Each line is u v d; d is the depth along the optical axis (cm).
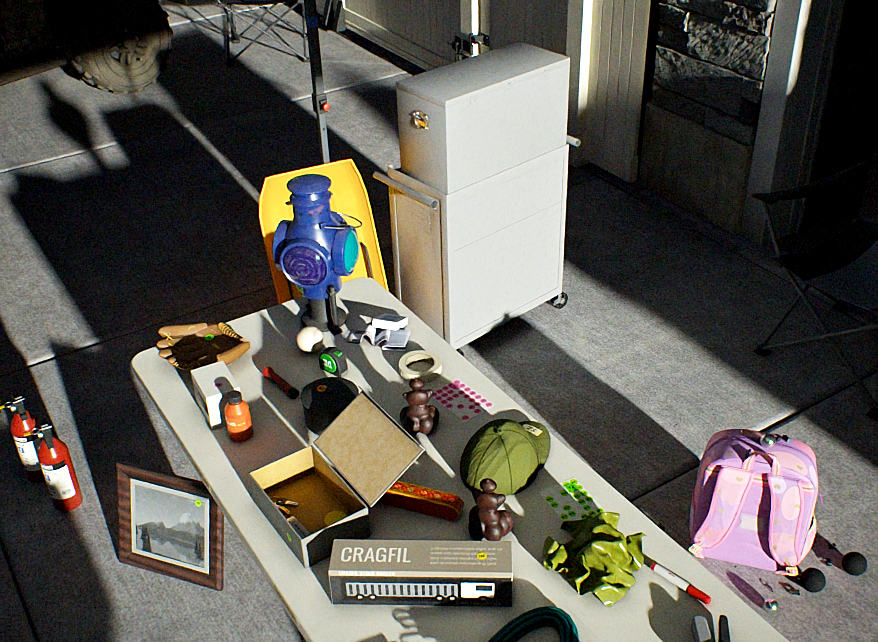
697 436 352.7
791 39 411.2
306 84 649.3
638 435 353.9
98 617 292.3
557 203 391.6
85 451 353.7
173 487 294.5
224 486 230.1
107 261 464.8
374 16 682.9
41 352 404.9
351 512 220.4
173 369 268.3
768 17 415.4
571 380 381.3
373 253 386.2
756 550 297.3
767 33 418.8
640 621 195.6
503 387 378.7
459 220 357.7
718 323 410.8
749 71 434.1
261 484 224.6
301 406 253.8
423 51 640.2
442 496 219.1
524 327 411.7
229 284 445.3
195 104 624.9
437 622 196.5
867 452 343.7
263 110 614.1
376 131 583.2
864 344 396.2
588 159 529.7
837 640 279.5
